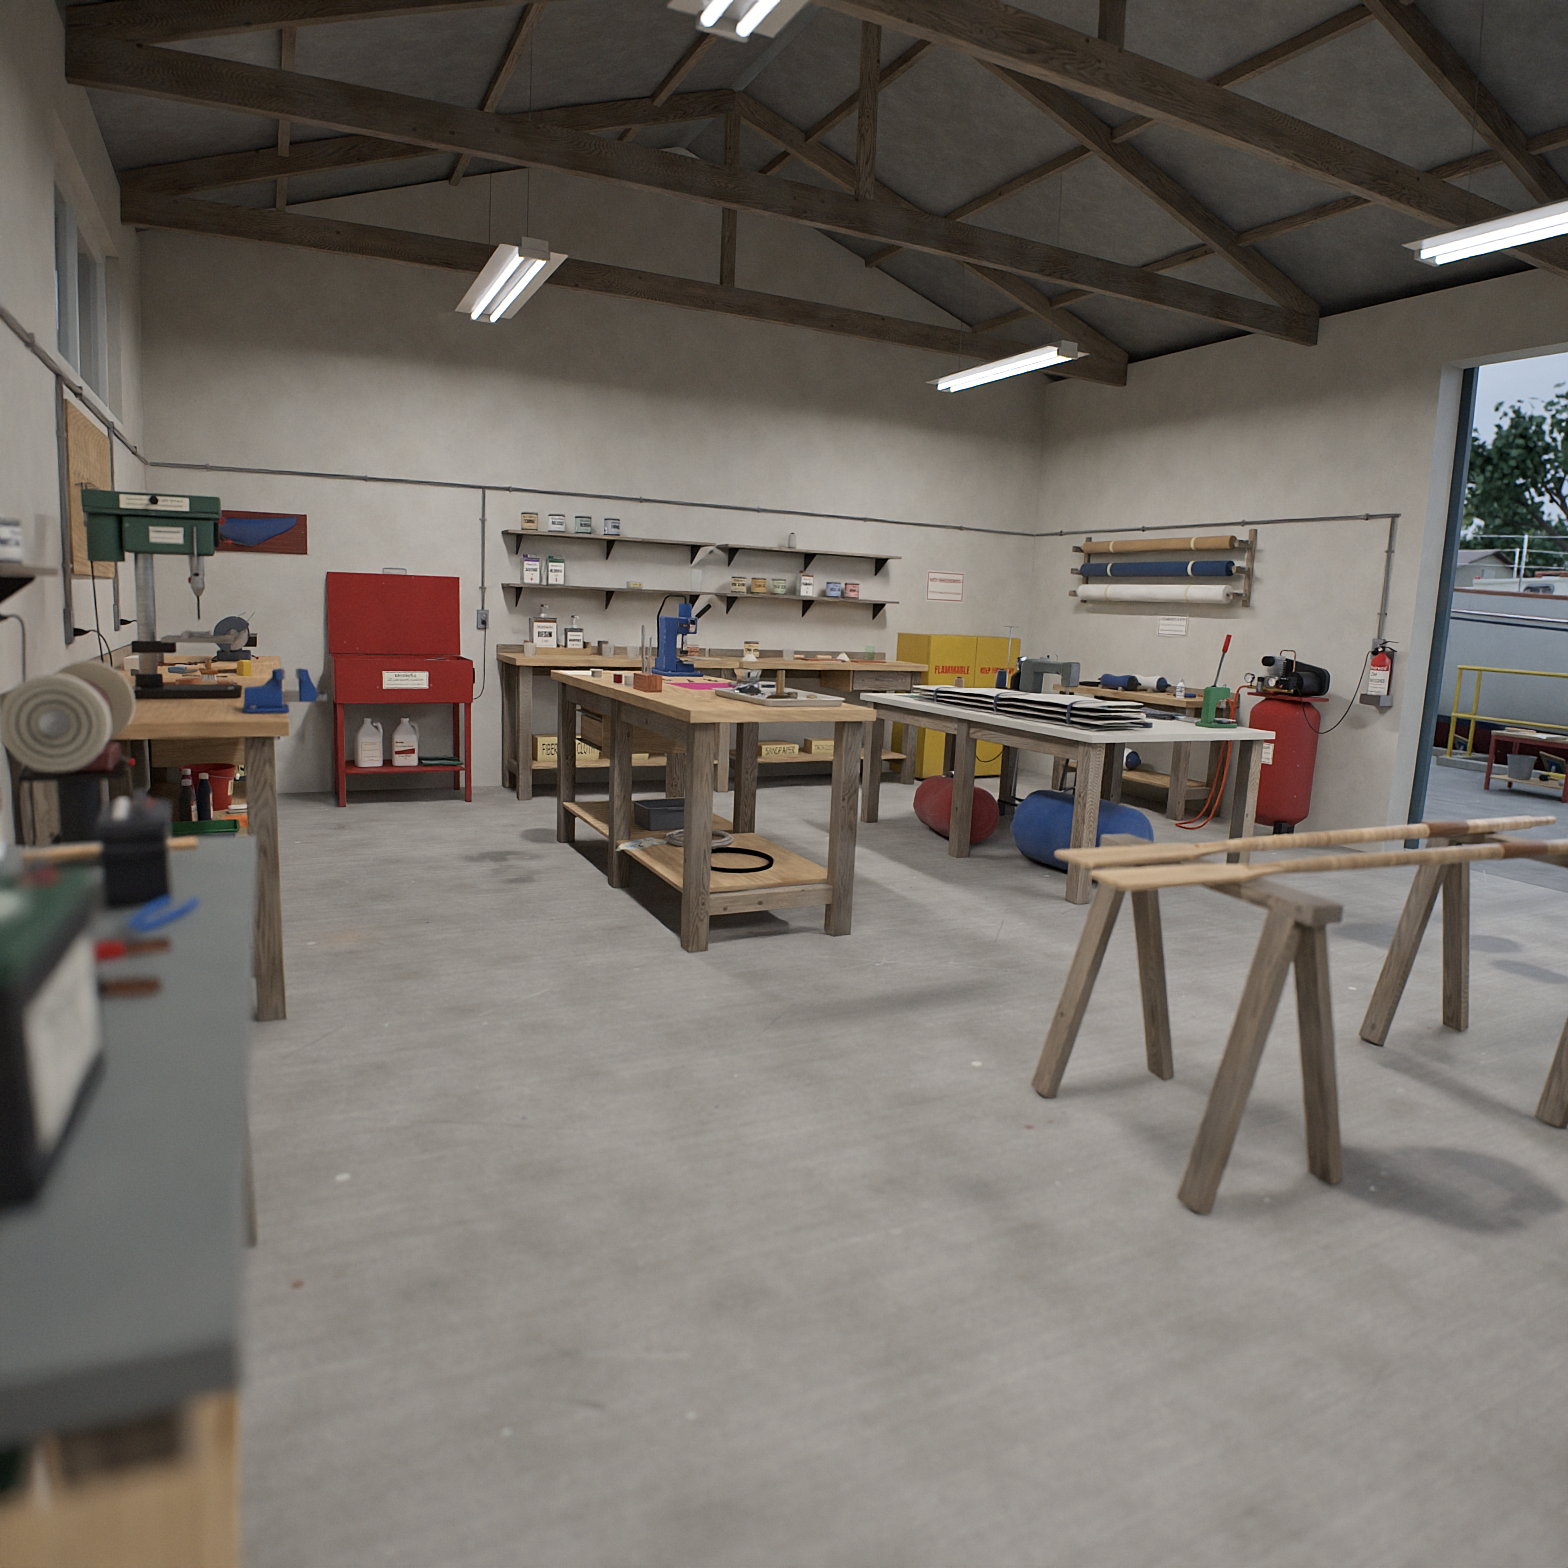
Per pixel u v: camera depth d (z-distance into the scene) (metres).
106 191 4.420
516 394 6.717
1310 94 4.628
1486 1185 2.375
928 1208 2.236
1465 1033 3.319
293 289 6.051
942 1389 1.696
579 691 5.126
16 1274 0.672
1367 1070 3.015
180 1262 0.700
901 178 6.458
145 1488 0.447
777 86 5.942
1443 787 8.956
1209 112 3.573
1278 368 6.509
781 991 3.496
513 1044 2.981
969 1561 1.368
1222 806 7.069
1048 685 8.630
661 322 7.045
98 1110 0.900
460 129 4.012
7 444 2.715
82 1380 0.598
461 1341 1.758
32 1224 0.729
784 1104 2.692
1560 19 3.760
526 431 6.785
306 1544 1.339
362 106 3.848
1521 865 5.902
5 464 2.693
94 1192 0.775
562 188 6.613
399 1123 2.495
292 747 6.490
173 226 4.975
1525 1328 1.861
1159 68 3.449
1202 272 6.336
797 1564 1.356
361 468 6.390
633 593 7.288
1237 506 6.854
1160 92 3.467
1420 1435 1.600
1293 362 6.408
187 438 5.948
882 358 7.813
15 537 2.204
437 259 5.533
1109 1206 2.264
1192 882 2.287
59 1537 0.417
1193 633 7.239
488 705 6.982
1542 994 3.710
